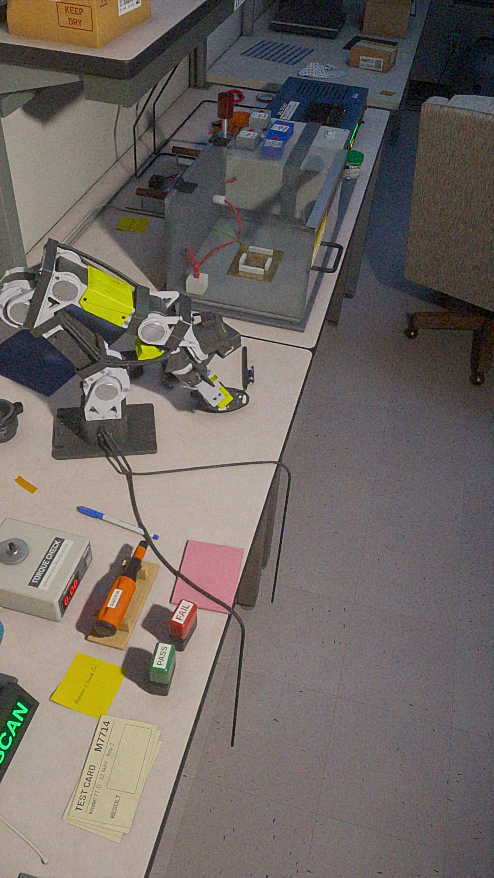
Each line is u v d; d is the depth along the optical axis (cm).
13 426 127.2
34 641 100.9
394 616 211.5
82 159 195.0
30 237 176.5
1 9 135.3
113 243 181.0
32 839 82.9
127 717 93.8
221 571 110.5
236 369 147.3
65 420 132.2
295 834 167.6
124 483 123.1
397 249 369.2
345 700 191.9
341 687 194.5
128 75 125.7
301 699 191.4
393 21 323.3
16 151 161.9
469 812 173.2
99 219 189.6
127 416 133.9
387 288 341.6
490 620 212.4
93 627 102.1
